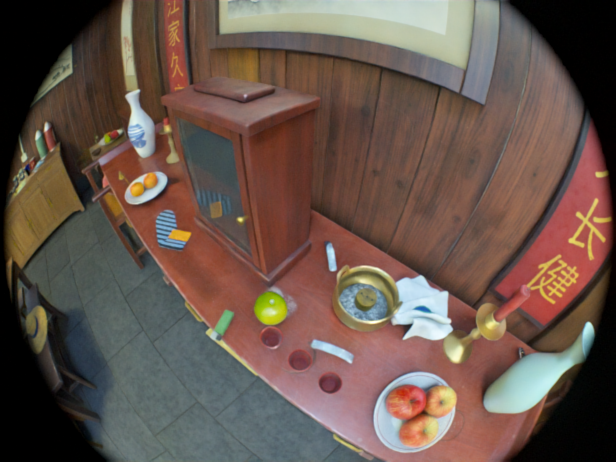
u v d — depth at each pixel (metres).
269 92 0.391
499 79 0.285
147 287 1.598
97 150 1.565
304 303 0.587
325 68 0.512
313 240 0.716
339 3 0.364
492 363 0.458
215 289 0.598
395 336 0.532
